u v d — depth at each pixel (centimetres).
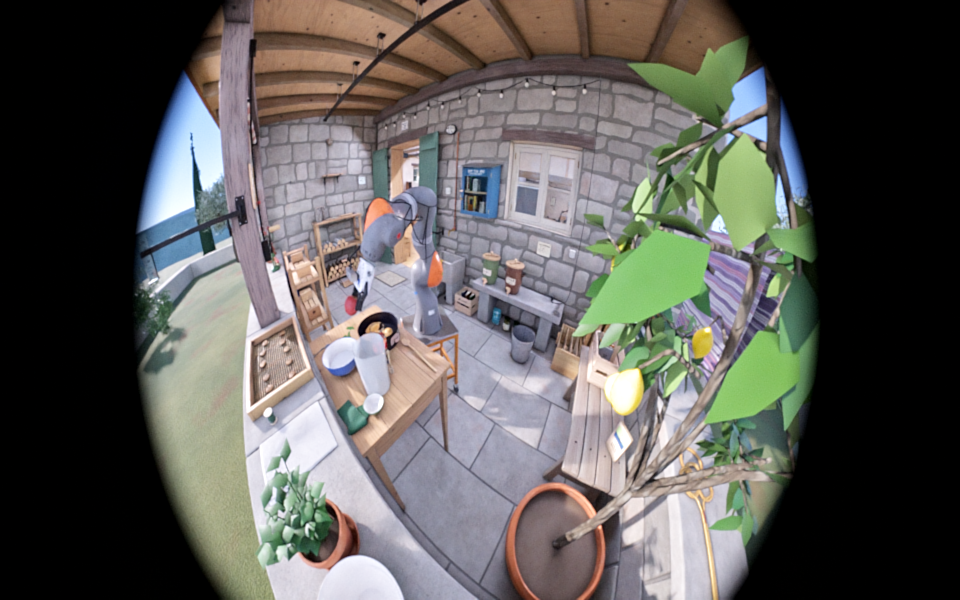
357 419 59.9
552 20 88.9
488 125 205.3
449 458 120.8
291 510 16.8
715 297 48.1
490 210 218.9
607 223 166.4
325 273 289.6
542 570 48.4
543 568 48.9
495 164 206.3
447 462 118.3
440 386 93.3
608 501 77.4
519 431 141.5
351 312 67.4
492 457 123.9
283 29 45.6
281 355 65.7
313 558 17.7
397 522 35.1
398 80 197.8
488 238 257.6
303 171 224.8
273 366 59.5
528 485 107.6
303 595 13.9
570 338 223.6
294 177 214.4
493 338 236.1
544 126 171.4
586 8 66.0
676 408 60.2
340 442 47.7
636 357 27.8
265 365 58.3
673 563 19.5
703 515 22.3
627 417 97.8
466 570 67.3
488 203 212.6
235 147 40.4
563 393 172.8
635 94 106.5
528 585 44.4
